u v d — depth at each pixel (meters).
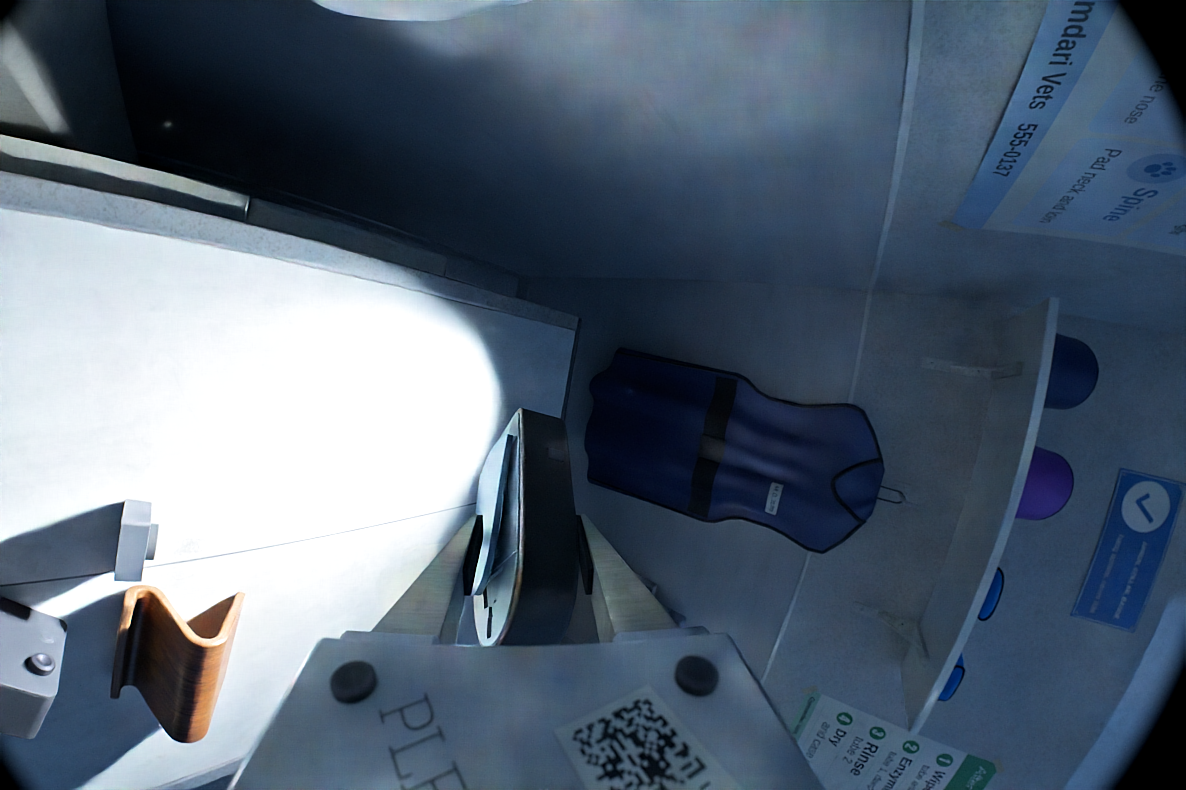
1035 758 0.486
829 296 0.874
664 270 1.064
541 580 0.109
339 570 0.400
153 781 0.239
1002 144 0.260
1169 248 0.244
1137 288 0.354
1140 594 0.415
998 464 0.556
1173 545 0.383
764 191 0.506
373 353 0.391
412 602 0.082
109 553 0.225
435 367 0.456
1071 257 0.377
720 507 0.956
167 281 0.238
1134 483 0.452
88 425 0.208
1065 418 0.554
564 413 0.675
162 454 0.254
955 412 0.700
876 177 0.392
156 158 0.589
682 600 1.089
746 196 0.535
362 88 0.399
